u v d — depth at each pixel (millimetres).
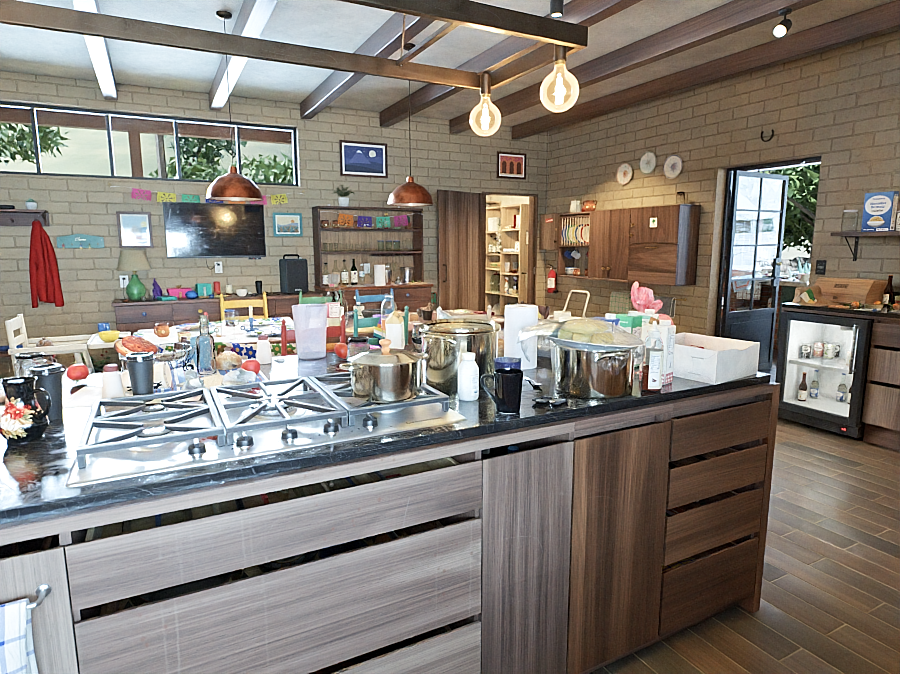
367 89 5548
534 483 1527
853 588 2264
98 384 1887
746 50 4433
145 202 5543
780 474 3380
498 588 1520
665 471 1768
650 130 6077
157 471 1155
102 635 1081
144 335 3835
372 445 1312
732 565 2004
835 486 3211
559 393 1750
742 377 1949
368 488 1299
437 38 1796
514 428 1497
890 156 4143
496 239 9839
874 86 4200
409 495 1352
